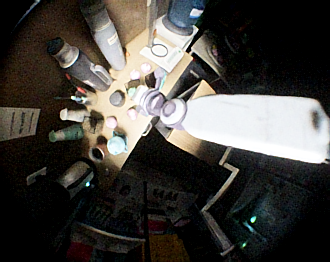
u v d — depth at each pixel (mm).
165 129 1231
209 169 1224
